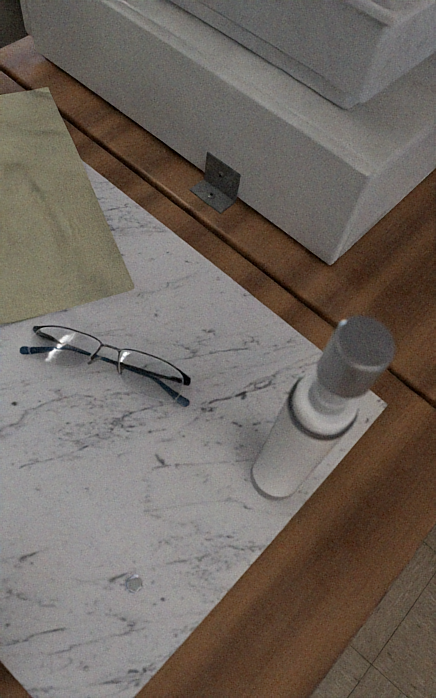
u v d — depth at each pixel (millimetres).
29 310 452
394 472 421
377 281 505
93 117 569
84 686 333
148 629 352
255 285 489
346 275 505
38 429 407
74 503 385
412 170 496
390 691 1160
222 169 512
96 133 558
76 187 518
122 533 379
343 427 283
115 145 552
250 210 530
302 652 356
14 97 569
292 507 399
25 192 509
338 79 408
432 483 420
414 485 418
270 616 365
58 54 575
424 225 544
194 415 425
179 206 532
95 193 518
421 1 361
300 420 286
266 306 480
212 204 526
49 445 403
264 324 470
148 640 349
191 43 458
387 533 399
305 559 385
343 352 232
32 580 359
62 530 376
